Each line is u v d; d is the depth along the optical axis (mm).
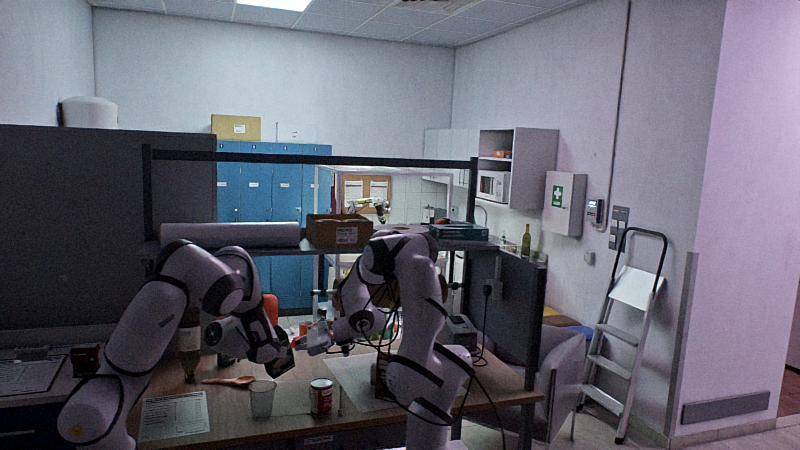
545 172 4402
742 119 3142
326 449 1840
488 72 5486
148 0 4650
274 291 5429
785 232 3425
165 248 1194
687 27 3206
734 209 3238
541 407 2909
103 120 3860
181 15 5187
